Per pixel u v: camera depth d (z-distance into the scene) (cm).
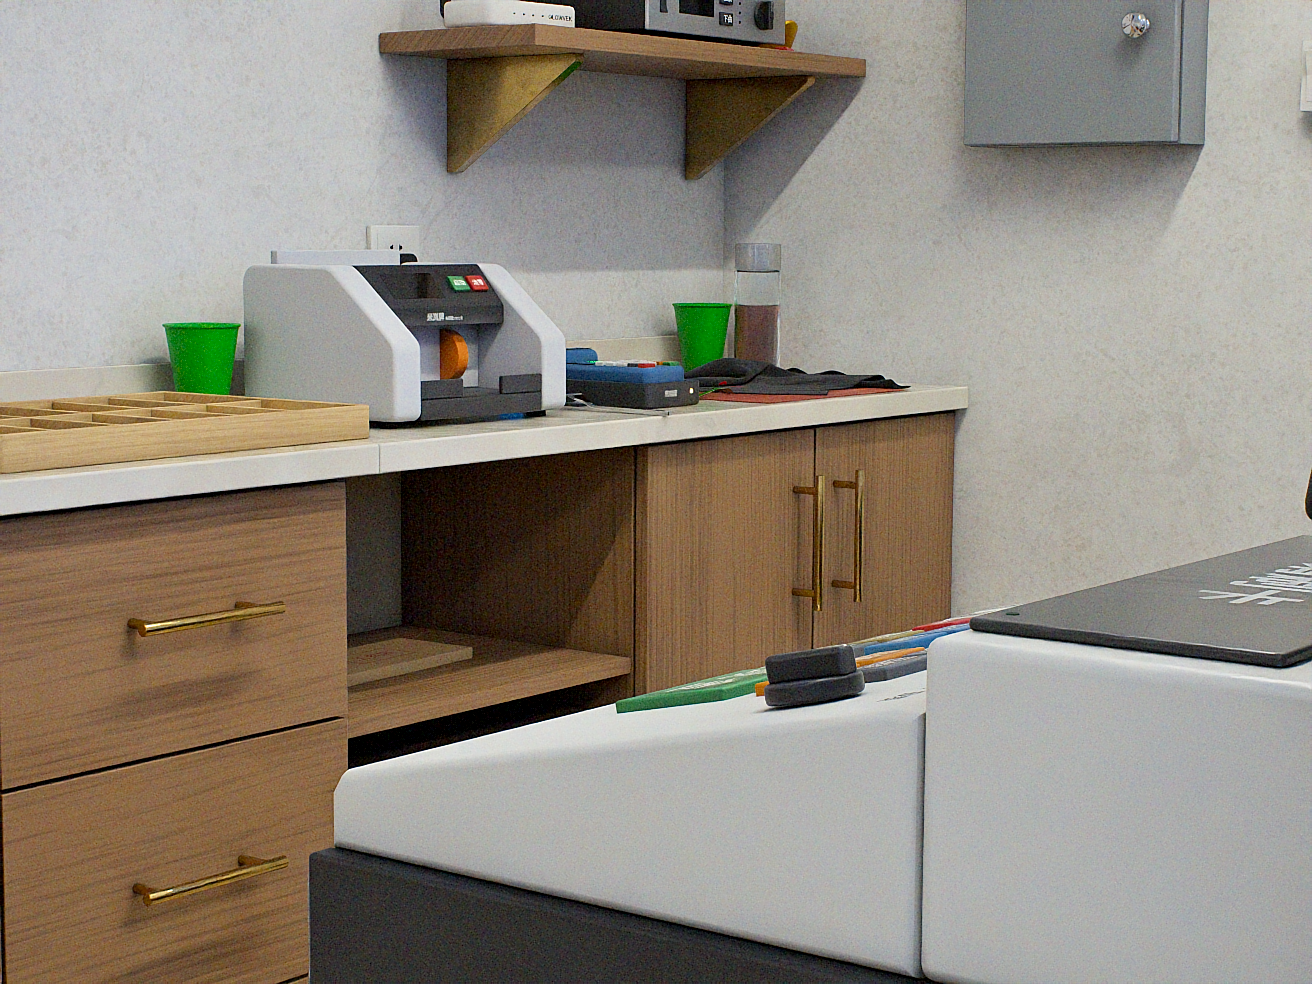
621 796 74.3
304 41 280.4
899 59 328.6
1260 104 297.6
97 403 250.3
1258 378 300.7
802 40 338.0
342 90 285.9
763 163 343.8
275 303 259.9
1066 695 64.6
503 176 309.9
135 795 216.1
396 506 296.3
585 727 82.6
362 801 81.3
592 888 75.4
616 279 330.0
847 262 336.5
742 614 290.0
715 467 283.4
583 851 75.5
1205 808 62.3
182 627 213.3
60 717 208.7
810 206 339.5
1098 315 313.5
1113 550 315.0
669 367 285.8
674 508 277.5
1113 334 312.4
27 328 251.9
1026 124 307.4
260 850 228.9
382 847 80.9
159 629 211.2
